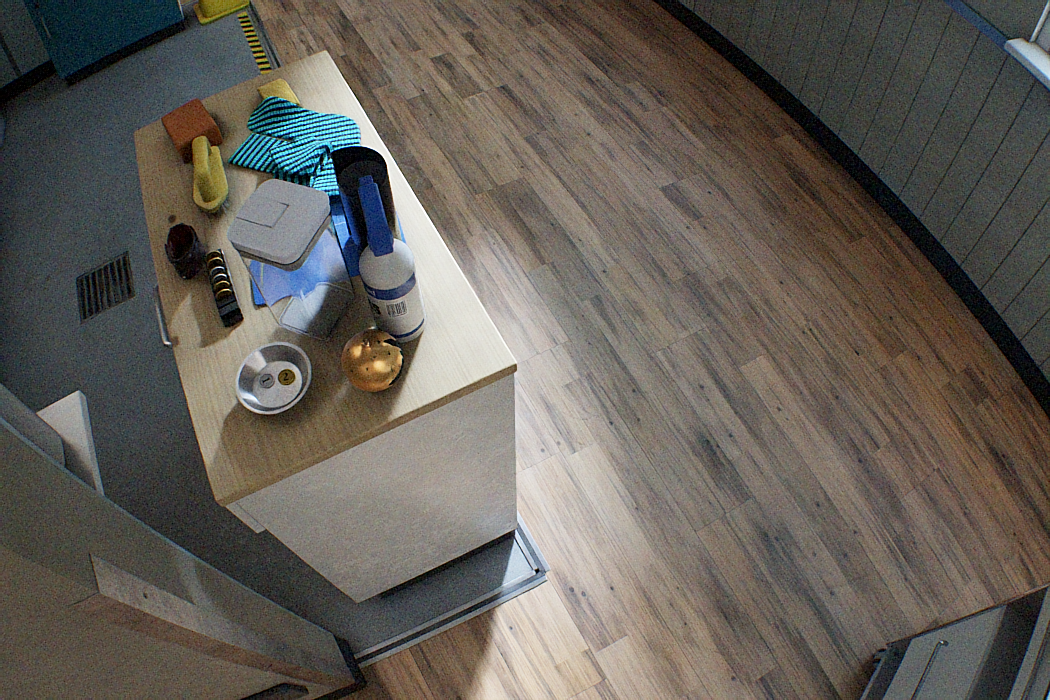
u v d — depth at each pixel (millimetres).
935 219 2034
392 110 2505
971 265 1954
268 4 3006
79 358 1960
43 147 2542
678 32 2795
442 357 912
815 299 2052
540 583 1629
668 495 1741
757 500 1727
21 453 469
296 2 2995
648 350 1961
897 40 1821
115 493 1730
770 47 2409
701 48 2733
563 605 1601
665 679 1500
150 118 2572
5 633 475
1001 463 1745
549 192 2271
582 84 2576
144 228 2237
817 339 1977
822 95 2283
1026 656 802
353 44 2758
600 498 1741
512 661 1531
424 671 1517
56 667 591
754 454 1794
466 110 2495
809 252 2149
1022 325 1820
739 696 1467
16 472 447
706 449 1804
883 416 1841
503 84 2576
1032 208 1612
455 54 2690
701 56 2700
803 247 2159
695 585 1618
